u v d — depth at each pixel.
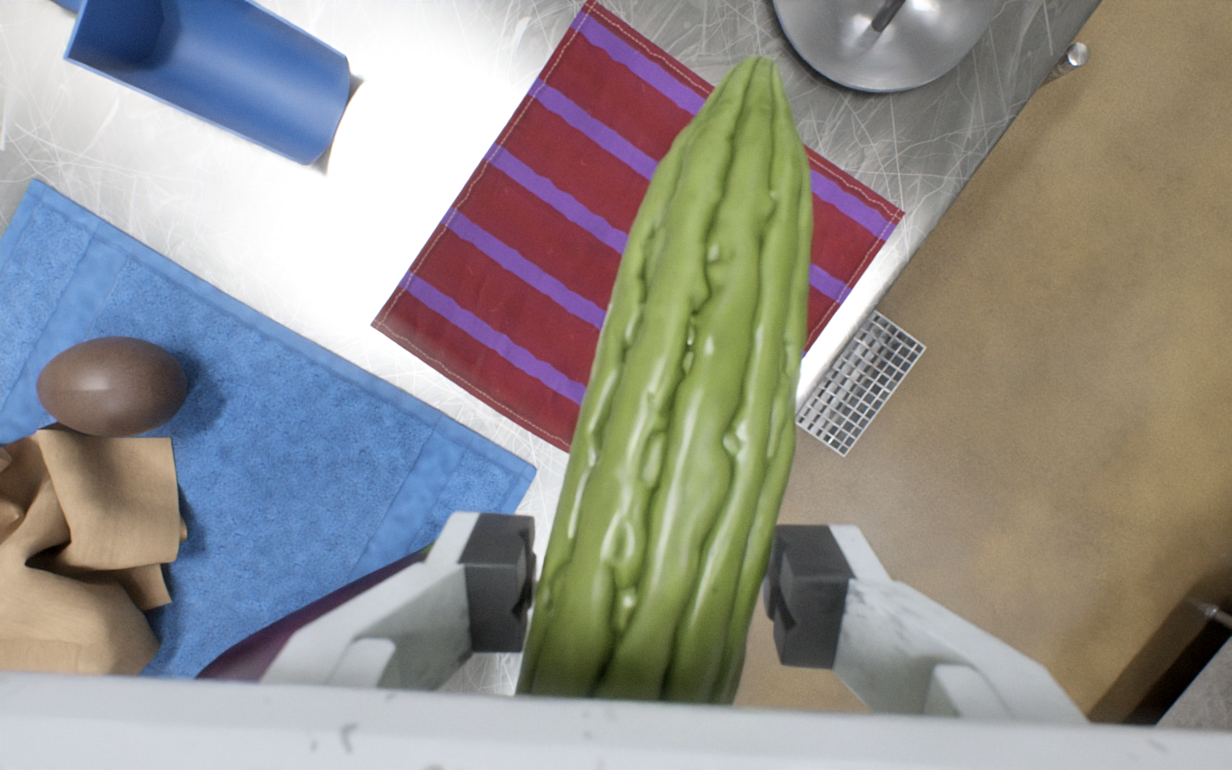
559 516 0.094
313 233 0.365
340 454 0.375
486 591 0.092
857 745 0.052
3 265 0.361
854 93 0.358
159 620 0.387
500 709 0.056
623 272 0.100
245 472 0.377
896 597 0.083
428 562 0.090
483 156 0.360
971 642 0.074
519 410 0.377
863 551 0.093
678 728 0.054
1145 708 1.371
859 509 1.315
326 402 0.372
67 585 0.323
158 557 0.355
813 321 0.372
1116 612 1.346
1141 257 1.260
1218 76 1.222
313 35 0.327
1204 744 0.053
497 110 0.358
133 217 0.363
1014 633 1.349
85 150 0.359
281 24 0.326
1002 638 1.350
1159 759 0.051
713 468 0.084
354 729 0.053
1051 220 1.251
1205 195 1.247
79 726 0.053
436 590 0.086
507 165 0.360
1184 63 1.218
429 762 0.050
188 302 0.365
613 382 0.093
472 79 0.356
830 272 0.369
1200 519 1.323
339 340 0.372
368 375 0.370
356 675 0.068
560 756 0.051
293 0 0.351
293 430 0.373
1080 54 0.447
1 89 0.355
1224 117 1.230
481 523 0.101
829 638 0.091
